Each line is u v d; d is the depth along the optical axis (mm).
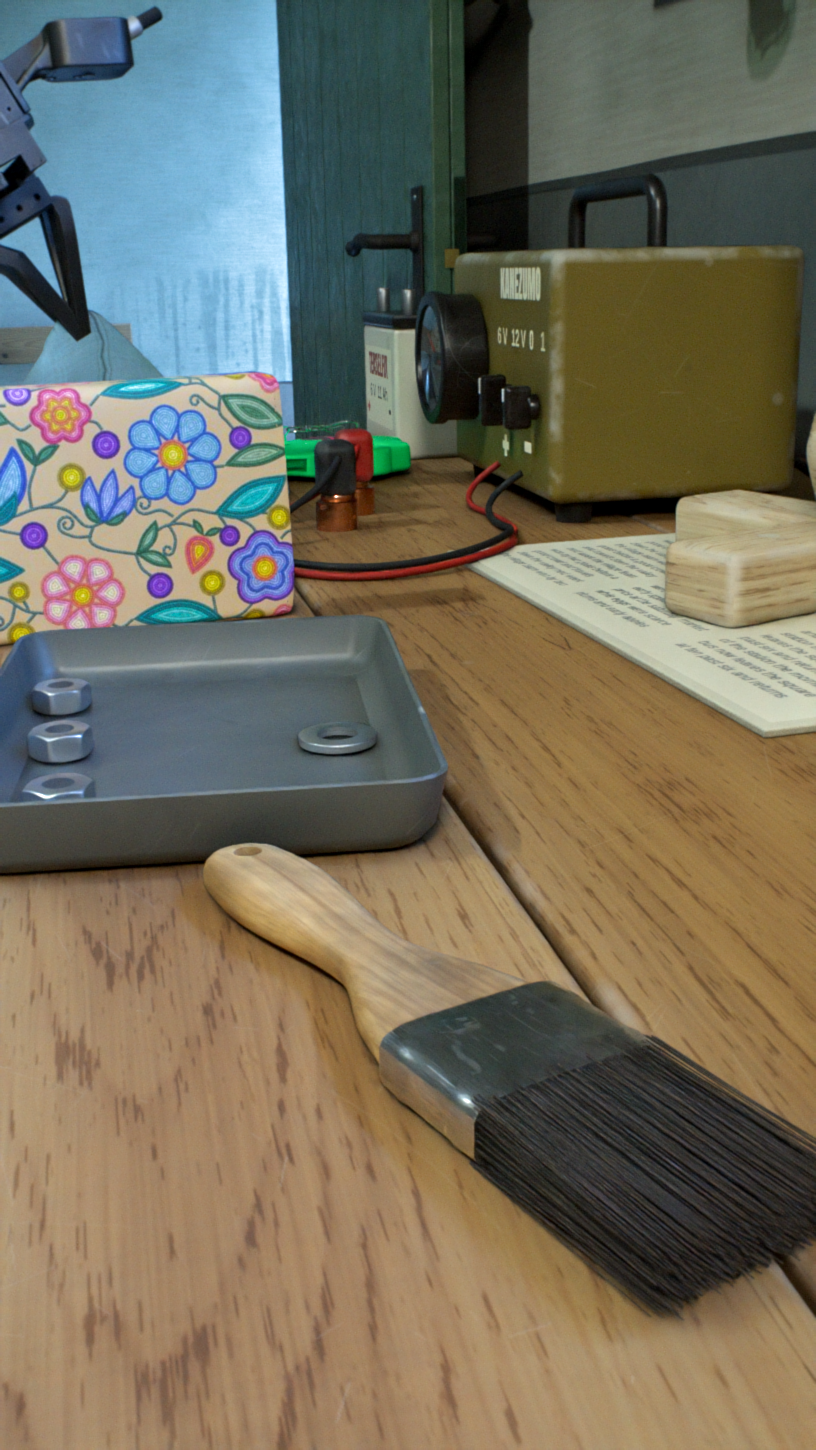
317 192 2213
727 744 445
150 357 5411
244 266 5386
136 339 5380
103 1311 208
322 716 472
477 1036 254
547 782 416
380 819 360
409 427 1100
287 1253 219
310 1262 217
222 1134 250
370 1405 189
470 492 889
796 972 302
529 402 807
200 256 5341
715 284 791
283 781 413
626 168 1374
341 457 804
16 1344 201
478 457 949
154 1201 232
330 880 326
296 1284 213
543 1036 254
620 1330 202
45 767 429
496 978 279
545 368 796
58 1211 230
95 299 5307
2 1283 214
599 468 808
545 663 539
